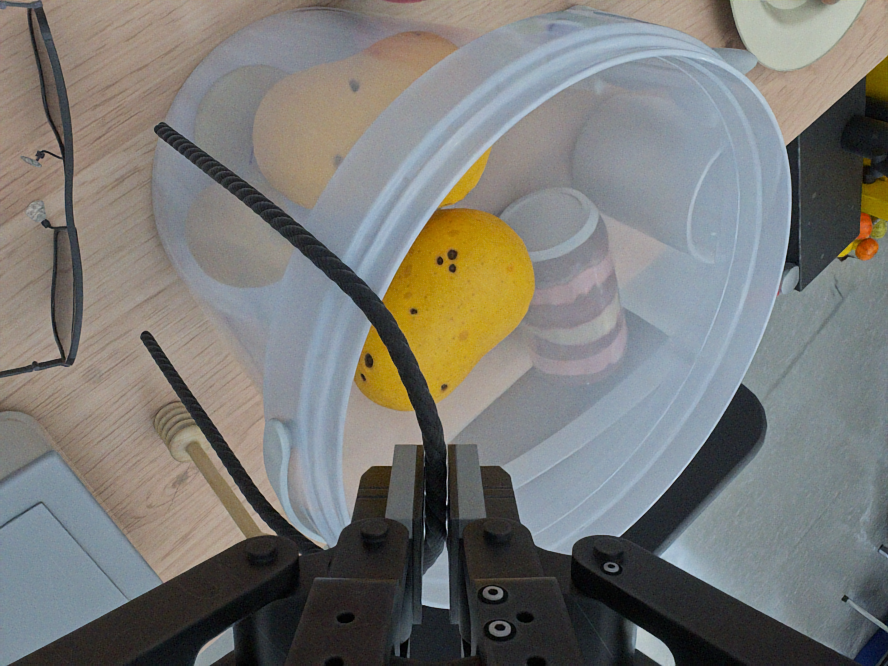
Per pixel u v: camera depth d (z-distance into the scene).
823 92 0.612
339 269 0.174
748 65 0.353
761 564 3.345
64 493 0.293
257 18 0.324
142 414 0.373
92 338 0.342
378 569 0.123
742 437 0.694
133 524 0.398
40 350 0.330
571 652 0.096
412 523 0.141
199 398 0.388
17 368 0.295
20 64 0.278
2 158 0.289
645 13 0.457
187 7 0.305
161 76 0.311
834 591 4.376
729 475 0.677
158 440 0.385
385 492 0.159
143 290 0.346
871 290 2.763
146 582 0.335
